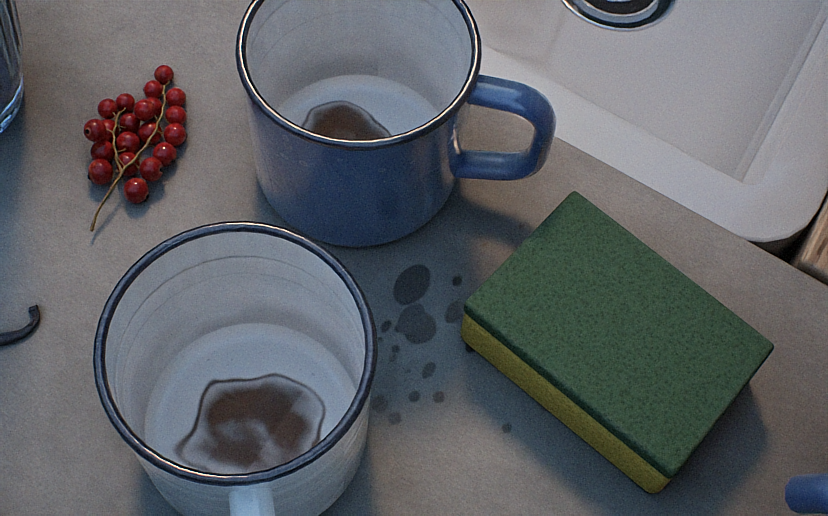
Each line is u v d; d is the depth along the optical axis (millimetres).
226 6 500
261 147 410
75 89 476
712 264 453
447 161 416
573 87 751
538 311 404
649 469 390
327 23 443
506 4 781
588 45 768
